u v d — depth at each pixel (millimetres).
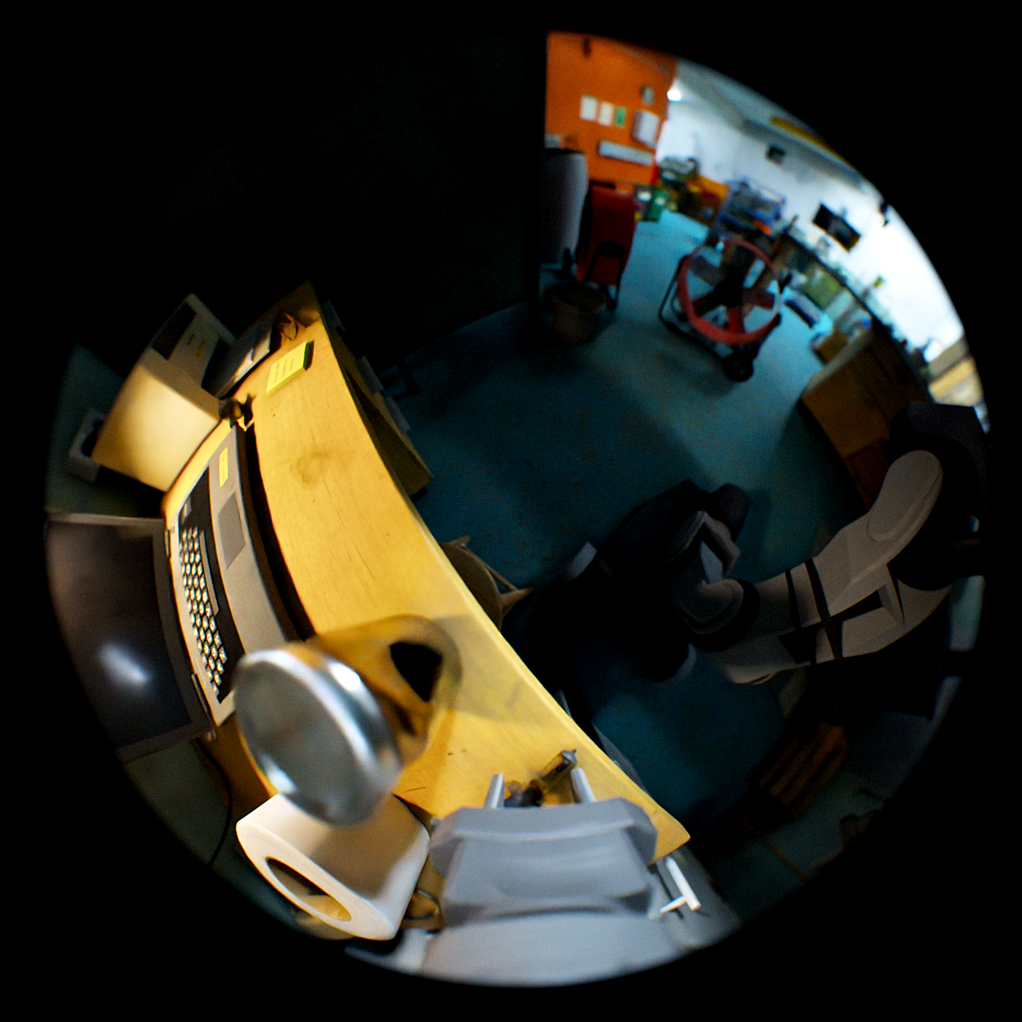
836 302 1706
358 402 256
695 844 440
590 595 686
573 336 1169
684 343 1274
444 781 136
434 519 970
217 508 180
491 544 942
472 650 172
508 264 814
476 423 1086
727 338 1122
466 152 312
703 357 1244
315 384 250
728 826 419
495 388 1141
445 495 996
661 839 102
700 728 698
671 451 1045
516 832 62
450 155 306
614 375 1167
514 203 555
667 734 706
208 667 125
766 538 922
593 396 1125
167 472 194
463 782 137
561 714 162
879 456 707
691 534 608
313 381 252
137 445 119
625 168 1545
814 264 1471
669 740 696
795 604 201
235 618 148
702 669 779
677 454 1041
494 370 1175
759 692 712
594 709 762
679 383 1166
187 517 177
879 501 114
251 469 219
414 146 238
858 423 736
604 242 868
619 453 1041
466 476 1017
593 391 1134
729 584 325
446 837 58
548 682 697
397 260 567
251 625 147
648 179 1755
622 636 669
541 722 155
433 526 962
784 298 1866
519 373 1167
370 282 579
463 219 544
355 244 435
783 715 640
